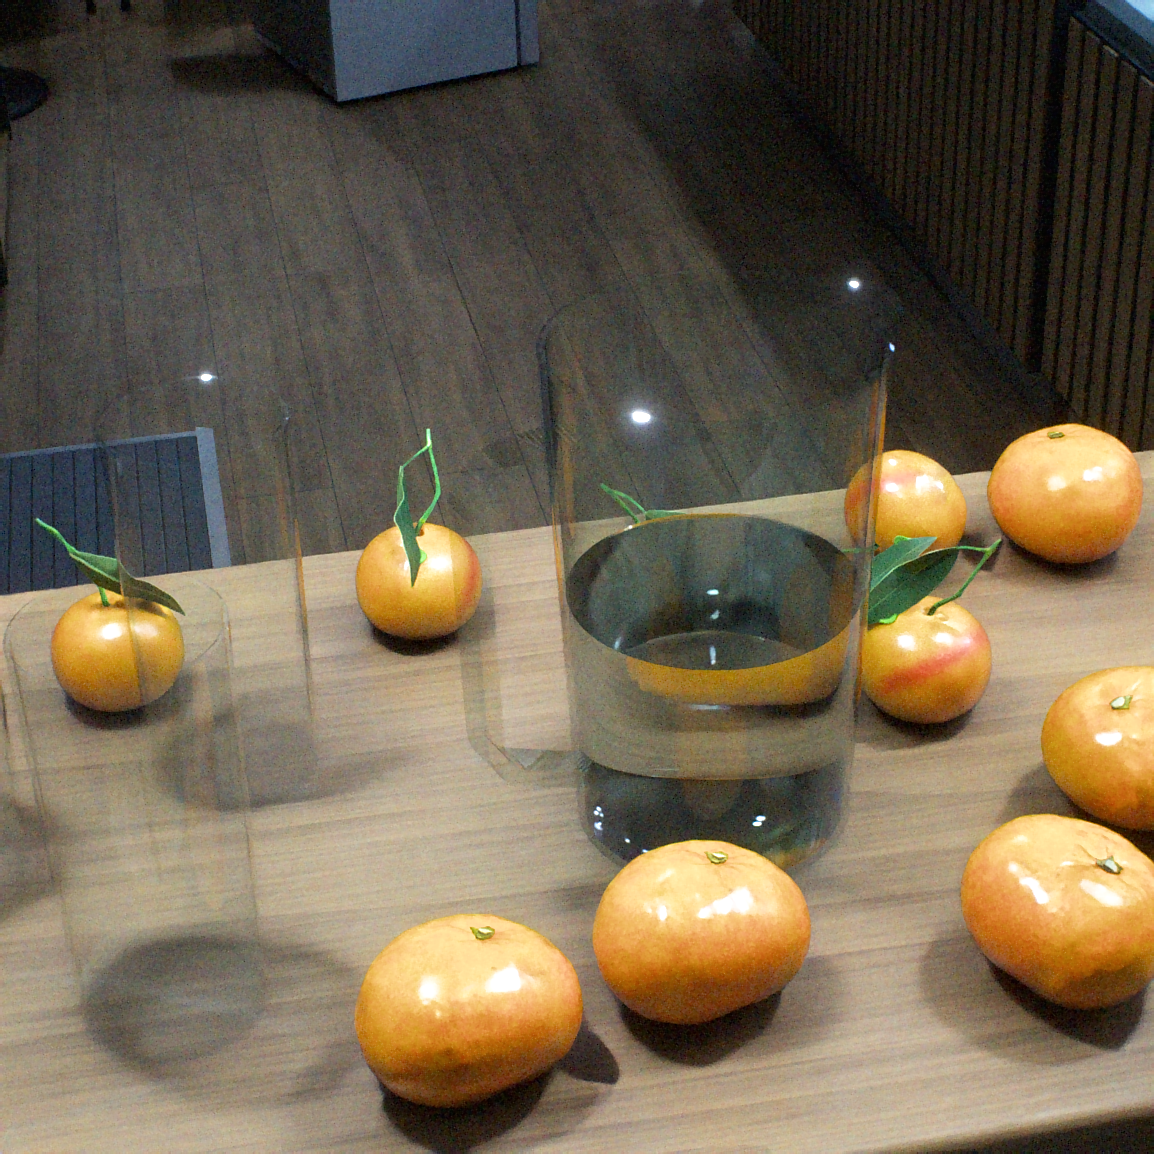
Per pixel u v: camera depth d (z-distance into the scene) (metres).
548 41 4.976
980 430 3.441
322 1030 0.764
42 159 4.485
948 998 0.768
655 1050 0.752
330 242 4.100
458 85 4.761
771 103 4.619
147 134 4.580
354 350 3.731
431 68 4.715
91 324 3.845
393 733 0.906
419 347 3.733
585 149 4.438
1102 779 0.814
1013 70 3.257
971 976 0.777
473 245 4.069
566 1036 0.720
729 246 4.033
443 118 4.602
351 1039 0.760
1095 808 0.822
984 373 3.597
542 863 0.835
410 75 4.701
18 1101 0.740
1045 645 0.944
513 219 4.162
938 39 3.552
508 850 0.842
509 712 0.915
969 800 0.858
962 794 0.862
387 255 4.044
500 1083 0.710
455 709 0.918
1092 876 0.741
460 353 3.710
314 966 0.791
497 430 3.486
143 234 4.157
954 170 3.569
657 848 0.770
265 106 4.692
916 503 0.961
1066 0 3.083
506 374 3.642
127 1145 0.722
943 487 0.966
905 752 0.885
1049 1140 0.722
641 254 4.015
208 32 5.099
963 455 3.378
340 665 0.947
